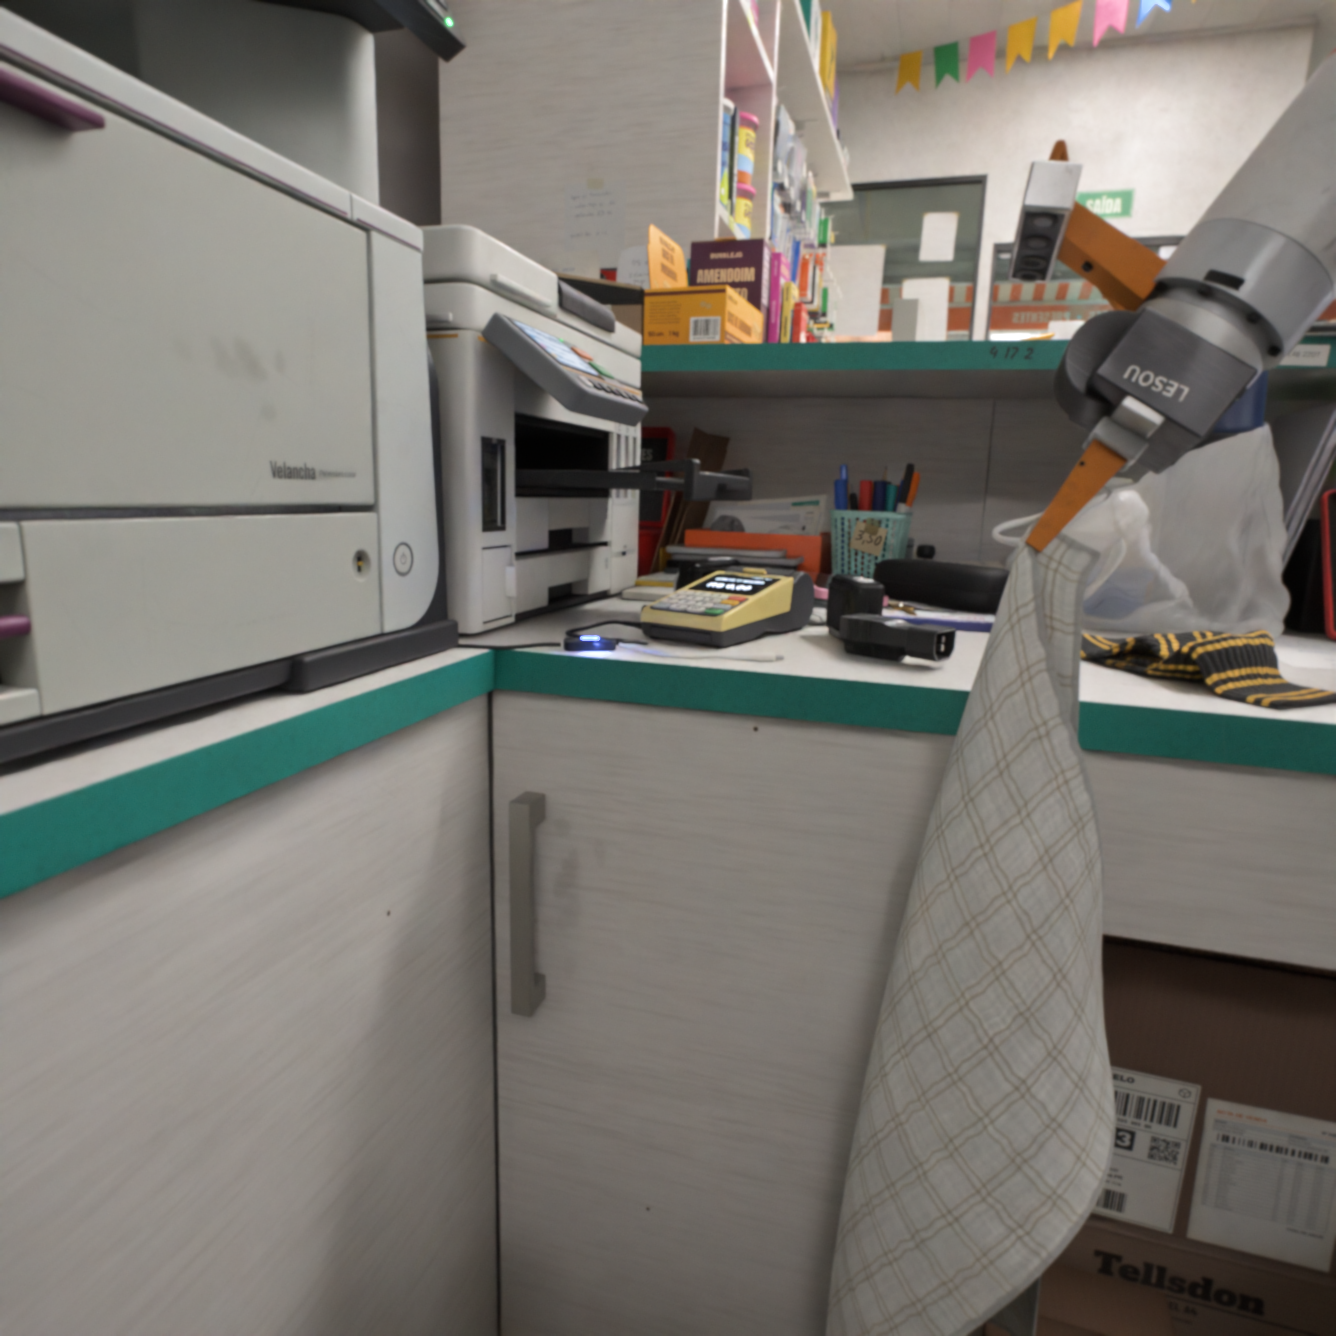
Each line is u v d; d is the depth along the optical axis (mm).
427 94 1665
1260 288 418
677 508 1234
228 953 442
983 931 493
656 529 1253
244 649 457
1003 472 1233
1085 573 473
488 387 677
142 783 368
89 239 354
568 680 651
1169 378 426
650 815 667
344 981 538
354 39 560
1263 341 435
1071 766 488
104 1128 380
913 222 5292
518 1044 744
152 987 398
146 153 375
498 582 723
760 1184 701
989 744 495
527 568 772
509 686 666
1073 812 490
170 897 404
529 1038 740
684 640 707
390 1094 599
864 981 642
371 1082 576
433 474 612
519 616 779
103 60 535
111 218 362
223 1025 443
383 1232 606
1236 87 3607
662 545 1225
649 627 719
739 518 1262
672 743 650
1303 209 412
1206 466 826
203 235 407
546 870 703
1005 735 491
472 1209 738
